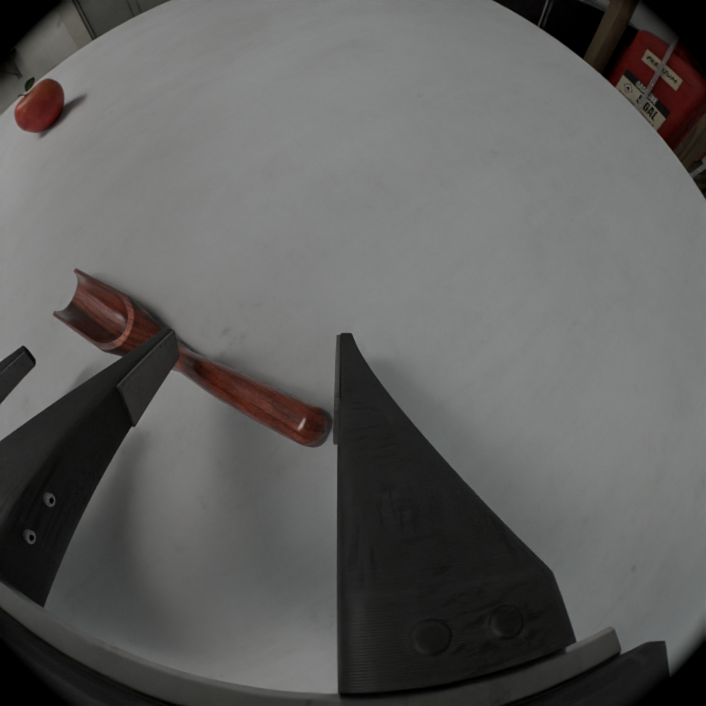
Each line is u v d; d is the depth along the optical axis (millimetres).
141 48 204
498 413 113
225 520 105
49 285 129
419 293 123
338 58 167
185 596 96
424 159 140
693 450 104
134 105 165
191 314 123
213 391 93
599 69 455
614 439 108
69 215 141
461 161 140
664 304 123
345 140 143
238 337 120
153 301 125
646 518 98
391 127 146
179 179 141
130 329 107
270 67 166
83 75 206
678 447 105
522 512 104
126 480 107
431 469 50
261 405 84
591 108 163
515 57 176
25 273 133
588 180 141
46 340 122
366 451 54
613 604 88
